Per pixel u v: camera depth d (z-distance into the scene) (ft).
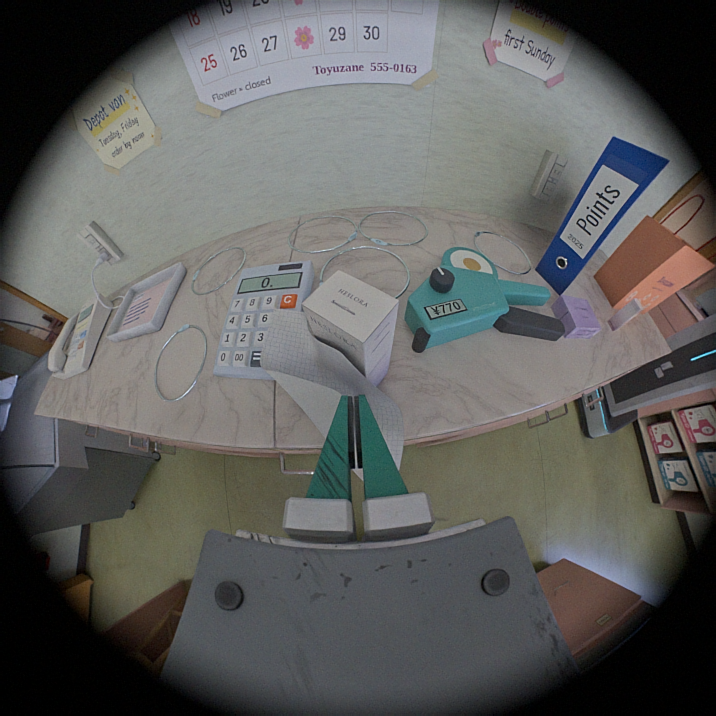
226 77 0.341
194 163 0.669
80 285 0.931
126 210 0.686
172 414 0.682
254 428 0.672
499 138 0.697
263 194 1.038
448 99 0.543
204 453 3.239
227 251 1.130
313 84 0.470
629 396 1.905
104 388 0.727
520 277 0.962
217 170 0.775
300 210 1.215
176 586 1.657
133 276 1.182
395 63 0.397
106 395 0.706
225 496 2.901
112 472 1.793
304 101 0.548
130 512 2.322
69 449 1.015
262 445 0.648
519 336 0.800
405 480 3.102
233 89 0.398
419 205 1.254
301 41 0.288
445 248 1.041
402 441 0.648
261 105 0.514
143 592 1.485
